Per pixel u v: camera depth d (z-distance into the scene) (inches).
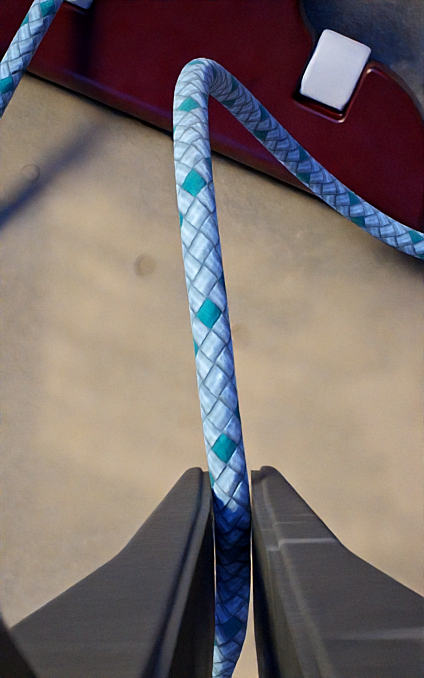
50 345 8.12
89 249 8.23
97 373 8.12
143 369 8.16
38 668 3.00
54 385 8.10
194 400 8.12
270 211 8.30
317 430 8.14
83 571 8.00
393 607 3.47
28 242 8.21
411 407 8.18
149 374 8.15
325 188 7.67
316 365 8.18
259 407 8.14
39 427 8.06
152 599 3.62
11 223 8.22
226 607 5.67
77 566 8.00
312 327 8.21
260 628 4.98
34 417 8.09
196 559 4.10
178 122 5.45
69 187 8.24
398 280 8.29
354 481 8.11
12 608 7.96
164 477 8.06
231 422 5.08
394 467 8.13
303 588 3.68
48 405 8.08
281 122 7.93
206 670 4.90
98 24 7.88
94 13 7.86
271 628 4.25
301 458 8.11
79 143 8.30
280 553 4.15
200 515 4.71
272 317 8.23
